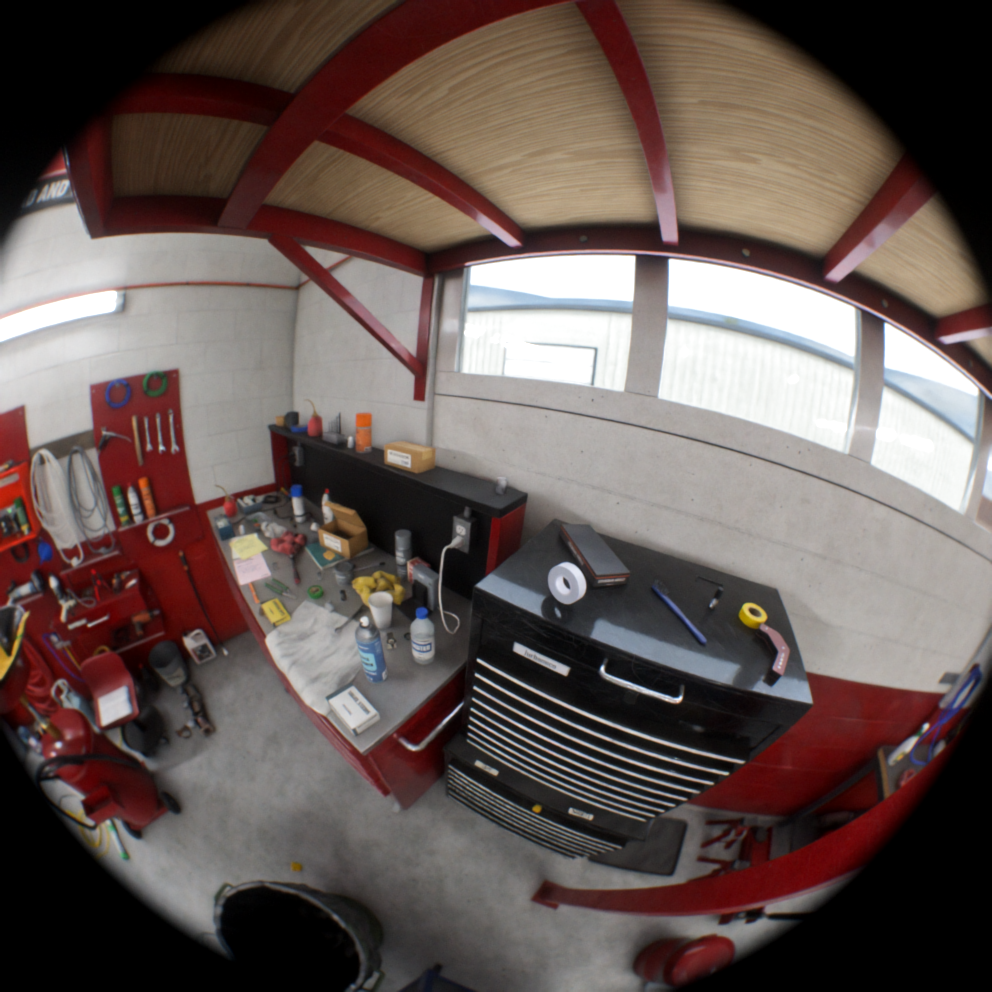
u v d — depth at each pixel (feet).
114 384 2.480
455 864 2.142
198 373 4.034
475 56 0.370
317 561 3.854
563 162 1.170
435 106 0.720
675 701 1.045
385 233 2.376
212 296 3.677
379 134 0.881
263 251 4.127
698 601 1.643
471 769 2.208
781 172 0.461
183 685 3.668
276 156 0.698
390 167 1.131
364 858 1.967
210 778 2.172
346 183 1.388
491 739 2.025
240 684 4.490
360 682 2.279
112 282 1.680
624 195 1.382
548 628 1.528
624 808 1.450
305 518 4.967
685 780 1.114
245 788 2.383
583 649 1.429
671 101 0.410
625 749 1.357
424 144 1.059
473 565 3.423
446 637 2.996
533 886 1.732
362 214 1.920
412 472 3.182
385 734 1.841
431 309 3.346
